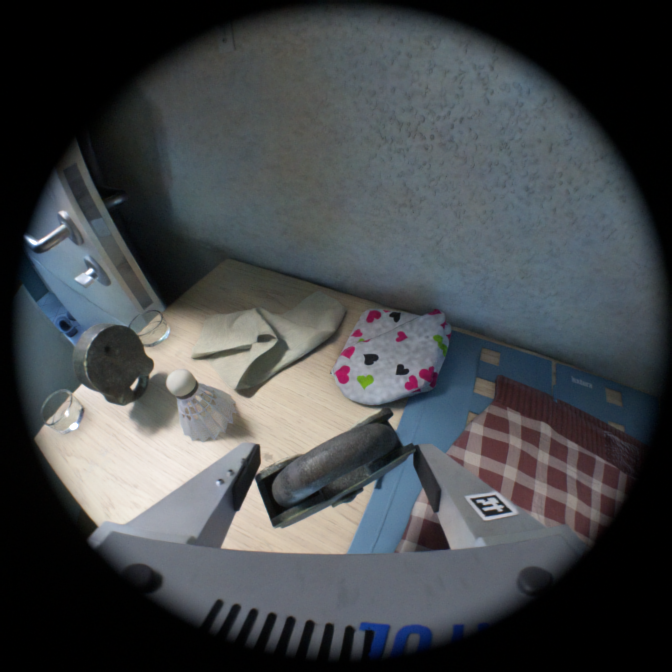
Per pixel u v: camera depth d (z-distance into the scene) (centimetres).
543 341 36.3
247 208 44.5
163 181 48.9
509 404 30.6
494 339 38.1
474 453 27.4
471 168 26.9
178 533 6.9
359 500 25.8
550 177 24.0
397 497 25.6
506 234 29.7
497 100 21.9
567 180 23.4
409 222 34.1
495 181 26.7
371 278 42.9
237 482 9.9
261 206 42.9
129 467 27.9
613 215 23.1
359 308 42.9
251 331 38.8
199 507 8.1
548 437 27.4
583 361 35.2
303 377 35.1
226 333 40.0
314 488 9.7
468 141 25.3
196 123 37.1
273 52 26.6
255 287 47.1
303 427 30.8
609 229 24.1
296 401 33.0
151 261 73.3
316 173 35.1
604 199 22.7
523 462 26.1
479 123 23.8
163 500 8.3
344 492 11.7
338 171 33.6
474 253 32.9
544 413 29.0
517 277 32.3
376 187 32.9
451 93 23.1
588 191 23.0
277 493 10.3
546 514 22.9
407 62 22.8
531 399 30.6
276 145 34.6
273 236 46.2
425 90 23.9
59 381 95.5
